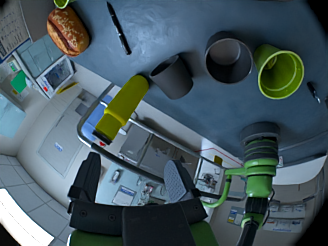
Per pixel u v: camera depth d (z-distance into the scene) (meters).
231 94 0.248
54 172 1.420
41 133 1.570
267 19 0.072
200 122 0.409
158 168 1.730
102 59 0.334
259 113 0.237
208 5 0.113
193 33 0.174
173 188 0.099
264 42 0.108
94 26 0.222
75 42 0.220
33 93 1.291
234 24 0.119
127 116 0.274
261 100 0.205
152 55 0.259
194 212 0.055
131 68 0.326
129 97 0.279
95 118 1.821
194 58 0.221
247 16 0.093
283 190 0.912
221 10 0.110
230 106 0.280
